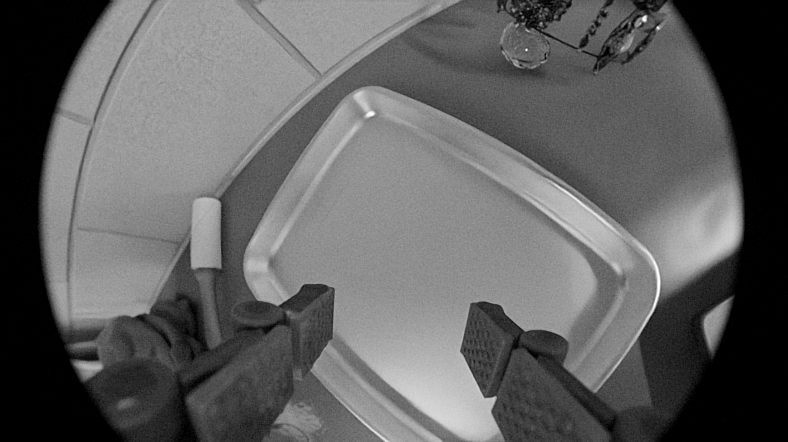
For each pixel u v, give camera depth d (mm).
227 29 150
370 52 267
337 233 221
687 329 89
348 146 237
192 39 136
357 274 206
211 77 180
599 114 151
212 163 270
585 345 125
